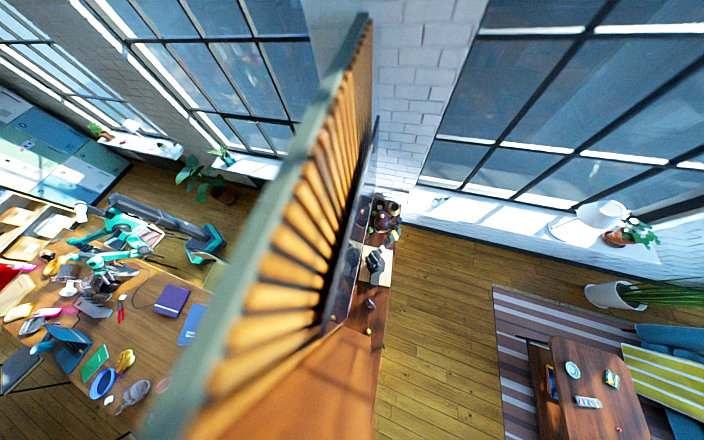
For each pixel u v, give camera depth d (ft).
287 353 1.679
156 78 5.156
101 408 6.280
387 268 5.383
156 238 7.355
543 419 4.565
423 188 5.608
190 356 0.832
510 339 5.746
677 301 4.325
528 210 4.899
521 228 4.710
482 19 2.352
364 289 5.248
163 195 10.569
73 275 5.799
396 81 3.084
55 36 4.648
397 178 5.329
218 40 3.702
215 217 9.381
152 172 11.623
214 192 9.146
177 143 7.830
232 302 0.917
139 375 4.440
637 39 2.139
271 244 1.139
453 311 6.283
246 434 0.942
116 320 5.122
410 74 2.931
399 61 2.828
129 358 4.537
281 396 1.317
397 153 4.482
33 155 8.635
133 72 4.907
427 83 2.972
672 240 4.183
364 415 1.439
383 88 3.255
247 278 0.977
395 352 5.972
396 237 4.223
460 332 5.998
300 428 1.099
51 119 8.921
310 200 1.422
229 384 0.872
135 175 11.708
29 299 5.772
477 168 4.458
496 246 6.974
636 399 3.973
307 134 1.426
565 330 5.679
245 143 6.813
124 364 4.464
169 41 4.067
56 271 6.031
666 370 4.402
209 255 5.643
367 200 3.611
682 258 4.567
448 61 2.641
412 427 5.162
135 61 4.708
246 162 7.121
